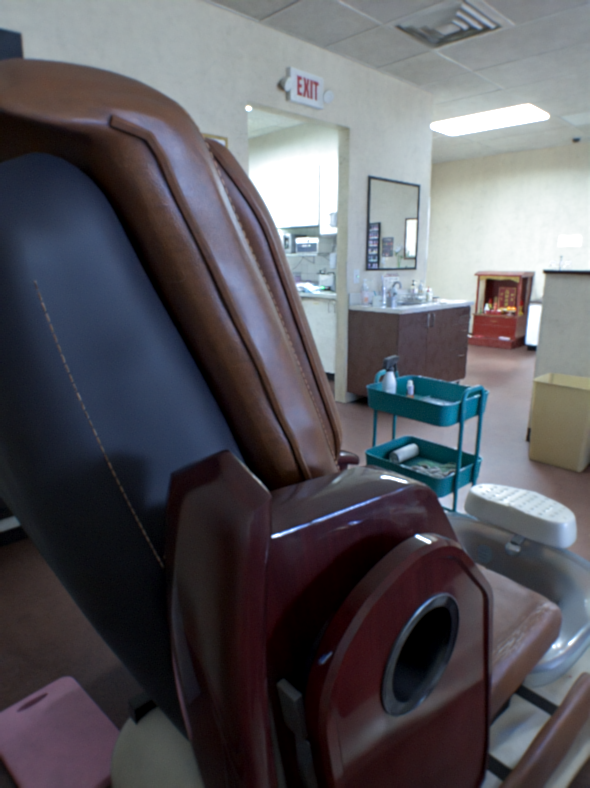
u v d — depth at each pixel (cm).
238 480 27.7
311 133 558.4
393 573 31.9
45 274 28.1
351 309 429.0
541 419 309.9
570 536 130.8
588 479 290.8
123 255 31.5
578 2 288.8
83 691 145.0
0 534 223.6
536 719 99.5
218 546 26.9
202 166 33.0
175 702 41.7
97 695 146.8
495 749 91.5
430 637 40.1
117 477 32.7
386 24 321.6
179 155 31.4
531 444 318.3
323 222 530.0
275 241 42.2
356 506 34.8
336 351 447.1
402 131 439.5
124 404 32.1
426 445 227.0
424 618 40.5
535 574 137.9
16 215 27.2
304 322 46.6
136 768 87.8
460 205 781.3
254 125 571.9
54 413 29.9
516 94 460.1
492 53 367.1
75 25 246.3
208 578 27.7
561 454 305.7
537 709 99.1
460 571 38.4
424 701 38.7
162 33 277.6
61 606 185.8
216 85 307.1
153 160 30.6
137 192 31.2
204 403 36.8
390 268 459.9
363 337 425.3
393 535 38.4
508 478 293.7
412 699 37.0
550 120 544.7
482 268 775.2
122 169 30.6
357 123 398.8
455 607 38.6
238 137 325.0
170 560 31.0
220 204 34.5
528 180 702.6
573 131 589.9
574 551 218.8
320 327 525.0
